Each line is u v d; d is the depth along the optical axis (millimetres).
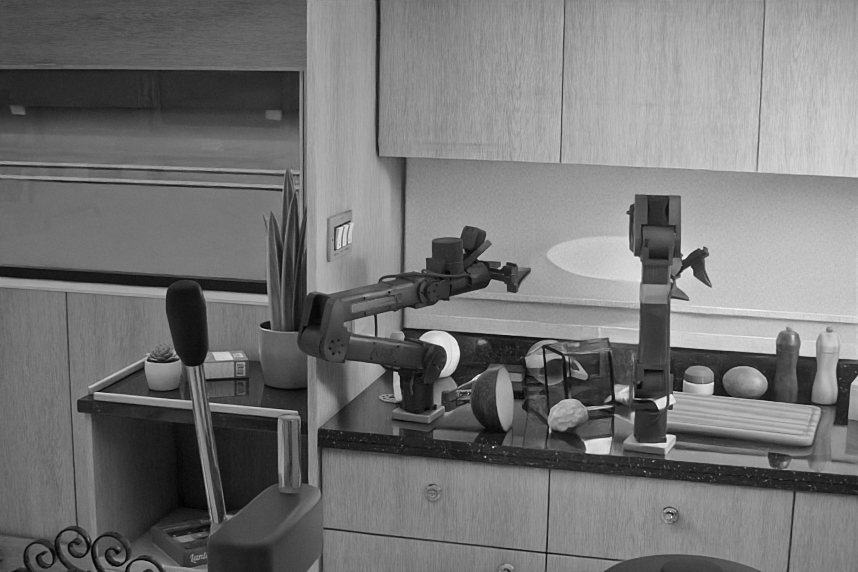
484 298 3054
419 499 2585
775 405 2724
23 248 5835
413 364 2622
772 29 2589
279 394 2978
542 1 2696
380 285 2569
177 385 3006
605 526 2498
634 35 2661
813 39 2573
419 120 2809
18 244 5840
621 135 2707
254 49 3061
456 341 3000
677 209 2458
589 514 2502
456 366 2987
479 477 2545
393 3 2775
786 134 2621
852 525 2377
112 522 3048
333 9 2526
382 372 3014
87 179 5187
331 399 2670
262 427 2801
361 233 2795
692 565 965
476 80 2762
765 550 2428
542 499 2520
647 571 993
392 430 2590
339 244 2614
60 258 5790
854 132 2586
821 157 2612
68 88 5629
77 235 5762
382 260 2958
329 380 2651
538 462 2494
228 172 5457
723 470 2405
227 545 949
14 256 5849
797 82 2597
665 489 2455
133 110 5759
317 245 2529
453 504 2569
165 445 3305
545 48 2713
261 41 3053
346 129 2653
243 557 944
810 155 2617
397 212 3050
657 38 2651
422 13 2764
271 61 3056
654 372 2479
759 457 2445
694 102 2656
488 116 2770
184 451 3364
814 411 2682
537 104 2739
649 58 2663
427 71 2785
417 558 2610
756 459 2434
